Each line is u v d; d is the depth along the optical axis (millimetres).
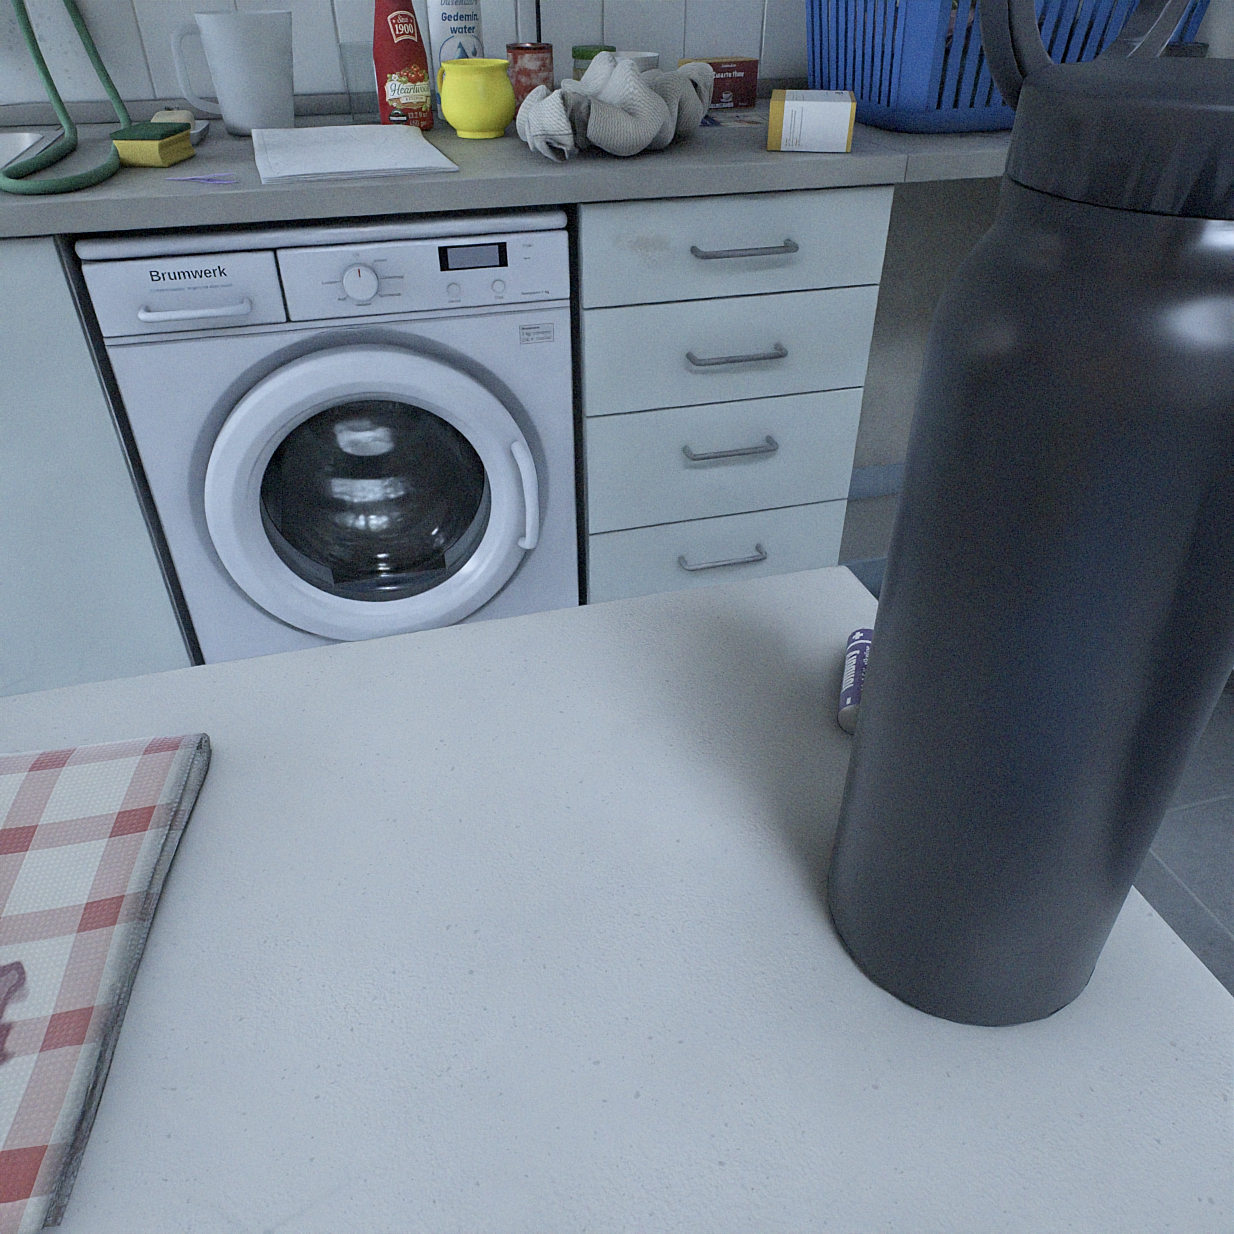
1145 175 147
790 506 1626
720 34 1732
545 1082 242
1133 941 277
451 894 290
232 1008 259
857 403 1545
